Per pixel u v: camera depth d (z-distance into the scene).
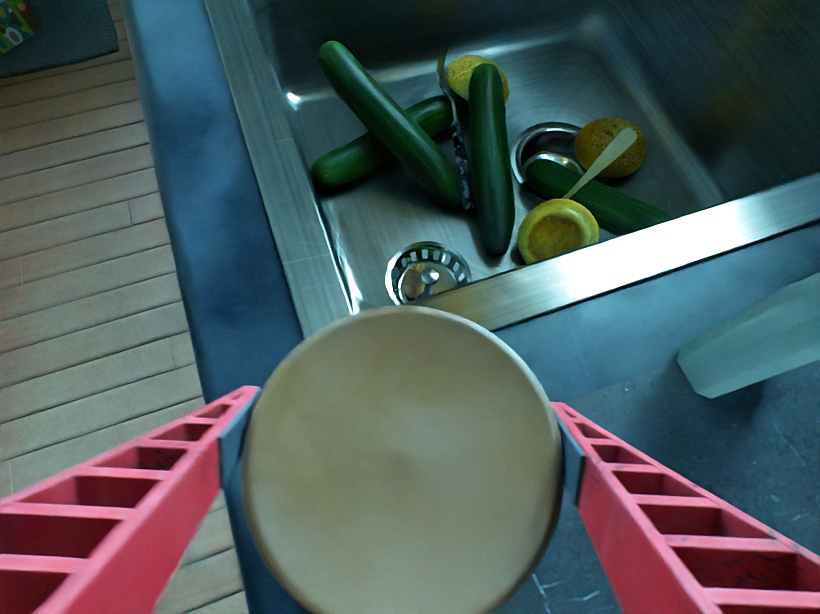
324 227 0.289
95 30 1.557
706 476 0.245
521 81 0.607
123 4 0.353
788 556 0.083
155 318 1.226
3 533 0.081
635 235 0.293
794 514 0.240
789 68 0.434
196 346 0.264
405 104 0.586
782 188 0.310
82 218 1.320
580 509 0.115
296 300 0.270
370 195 0.538
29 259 1.271
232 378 0.256
